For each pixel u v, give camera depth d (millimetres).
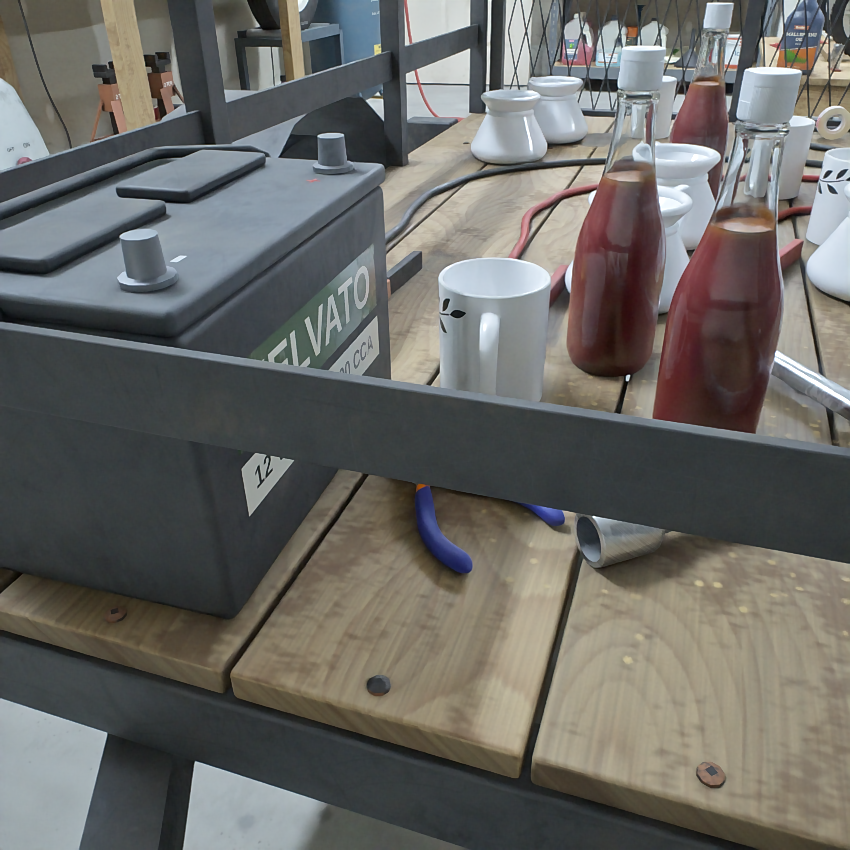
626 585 432
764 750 342
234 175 493
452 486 289
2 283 346
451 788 364
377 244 537
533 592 428
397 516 487
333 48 3692
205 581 399
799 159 1041
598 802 341
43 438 379
